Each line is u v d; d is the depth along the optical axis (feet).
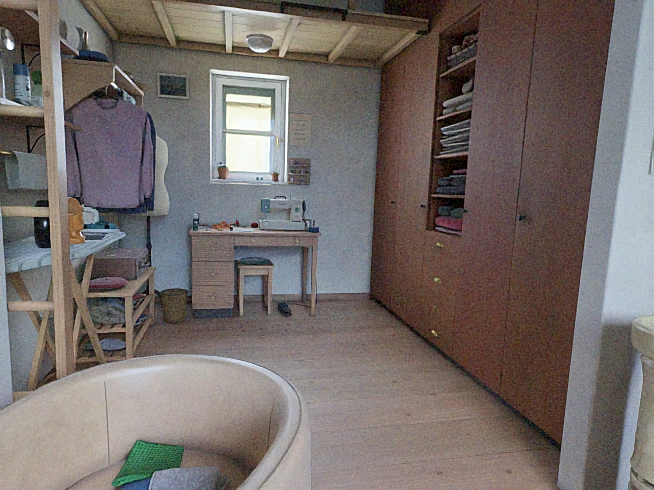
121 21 10.900
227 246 11.659
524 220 6.924
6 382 3.970
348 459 6.015
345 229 14.081
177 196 12.834
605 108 4.965
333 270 14.188
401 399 7.767
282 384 3.412
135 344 9.297
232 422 3.717
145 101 12.298
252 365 3.762
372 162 13.960
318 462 5.927
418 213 10.803
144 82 12.226
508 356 7.299
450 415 7.286
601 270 4.996
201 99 12.604
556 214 6.252
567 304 6.040
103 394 3.586
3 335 3.906
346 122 13.599
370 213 14.186
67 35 8.655
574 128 5.945
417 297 10.827
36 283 7.316
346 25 10.554
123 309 9.406
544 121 6.509
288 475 2.488
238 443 3.695
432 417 7.200
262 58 12.804
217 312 12.015
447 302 9.337
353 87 13.494
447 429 6.860
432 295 10.028
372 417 7.126
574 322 5.918
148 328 10.979
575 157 5.922
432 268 10.037
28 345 7.054
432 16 10.156
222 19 10.475
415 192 10.988
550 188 6.373
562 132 6.157
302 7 9.435
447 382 8.521
